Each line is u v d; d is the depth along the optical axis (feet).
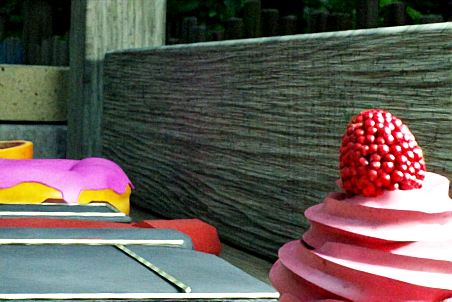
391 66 1.628
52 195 2.285
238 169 2.197
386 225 0.952
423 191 0.968
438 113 1.504
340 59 1.784
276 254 2.012
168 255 1.497
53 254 1.465
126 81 2.982
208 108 2.368
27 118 3.843
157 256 1.484
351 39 1.749
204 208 2.380
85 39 3.482
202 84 2.407
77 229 1.617
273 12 7.502
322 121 1.842
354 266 0.937
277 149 2.016
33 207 1.849
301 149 1.919
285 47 1.991
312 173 1.875
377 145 0.966
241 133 2.185
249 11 7.804
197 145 2.430
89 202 2.115
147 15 3.517
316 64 1.868
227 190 2.252
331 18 6.569
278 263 1.034
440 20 5.558
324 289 0.942
